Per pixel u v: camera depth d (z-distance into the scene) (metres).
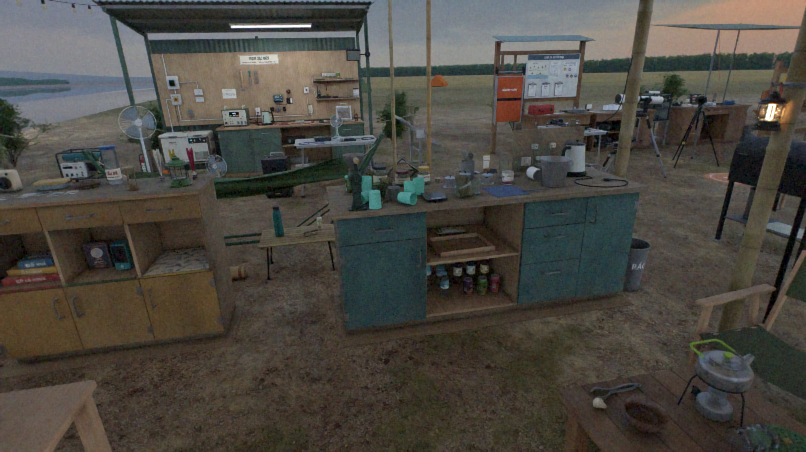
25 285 2.406
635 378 1.520
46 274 2.439
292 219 4.992
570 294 2.924
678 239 4.081
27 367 2.500
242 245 4.254
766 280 3.258
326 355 2.534
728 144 8.894
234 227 4.780
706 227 4.362
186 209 2.387
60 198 2.270
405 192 2.481
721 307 2.912
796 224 2.104
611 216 2.777
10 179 2.417
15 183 2.437
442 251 2.775
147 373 2.423
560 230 2.731
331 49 7.458
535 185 2.817
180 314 2.586
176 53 6.984
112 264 2.615
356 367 2.421
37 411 0.850
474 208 3.239
